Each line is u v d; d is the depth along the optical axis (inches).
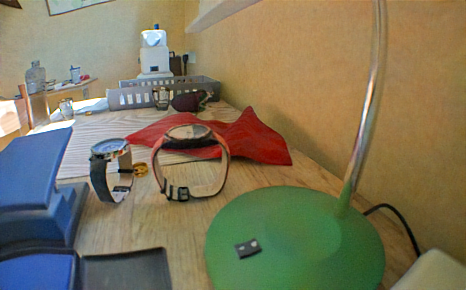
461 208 4.41
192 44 48.64
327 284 4.15
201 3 33.00
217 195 8.72
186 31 36.77
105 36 50.86
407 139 6.89
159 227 6.87
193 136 6.98
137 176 9.63
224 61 27.22
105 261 5.11
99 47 51.45
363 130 4.98
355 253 4.88
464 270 2.10
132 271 5.00
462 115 4.25
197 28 33.08
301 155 12.40
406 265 4.66
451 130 4.66
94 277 4.46
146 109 22.27
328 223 5.91
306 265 4.61
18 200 4.14
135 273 4.95
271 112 17.39
